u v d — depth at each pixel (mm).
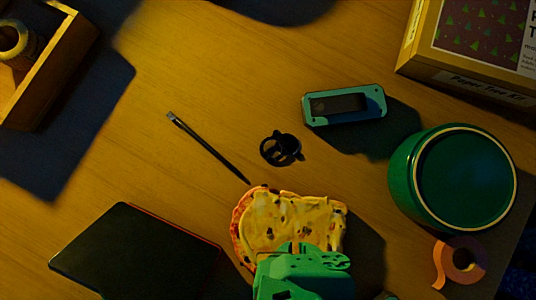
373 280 298
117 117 317
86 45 320
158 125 317
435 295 297
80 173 308
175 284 239
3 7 321
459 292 298
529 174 317
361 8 341
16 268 293
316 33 335
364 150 317
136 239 259
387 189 312
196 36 332
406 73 322
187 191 307
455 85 314
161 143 314
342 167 314
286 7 339
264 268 185
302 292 154
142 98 320
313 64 330
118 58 326
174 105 320
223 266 297
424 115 324
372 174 313
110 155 311
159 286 233
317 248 235
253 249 284
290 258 183
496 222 261
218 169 311
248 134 317
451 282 299
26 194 304
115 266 233
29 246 297
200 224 303
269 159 310
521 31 285
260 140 316
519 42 284
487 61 280
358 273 299
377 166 315
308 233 287
